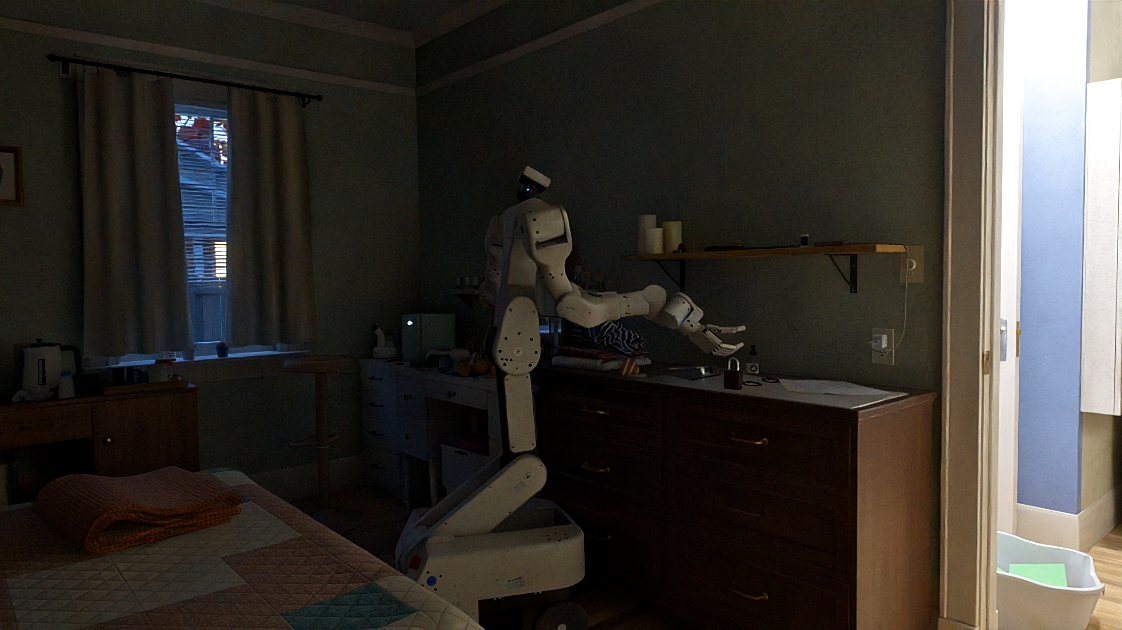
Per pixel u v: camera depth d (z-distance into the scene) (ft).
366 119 14.114
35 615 4.574
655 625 8.375
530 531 7.943
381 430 13.422
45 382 10.180
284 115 12.566
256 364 12.845
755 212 8.836
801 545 6.753
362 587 4.890
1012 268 10.015
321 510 11.944
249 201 12.518
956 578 7.197
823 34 8.074
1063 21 10.038
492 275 8.981
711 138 9.285
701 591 7.696
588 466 8.932
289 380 13.286
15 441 9.536
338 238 13.814
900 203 7.512
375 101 14.224
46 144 10.843
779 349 8.665
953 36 7.010
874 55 7.652
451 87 13.801
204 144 12.289
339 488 13.916
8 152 10.526
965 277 7.017
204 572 5.212
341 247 13.857
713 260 9.342
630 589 8.493
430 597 4.706
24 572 5.257
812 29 8.171
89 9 11.145
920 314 7.407
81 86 11.045
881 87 7.611
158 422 10.618
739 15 8.890
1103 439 10.949
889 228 7.610
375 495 13.541
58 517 5.888
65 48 10.962
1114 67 10.779
